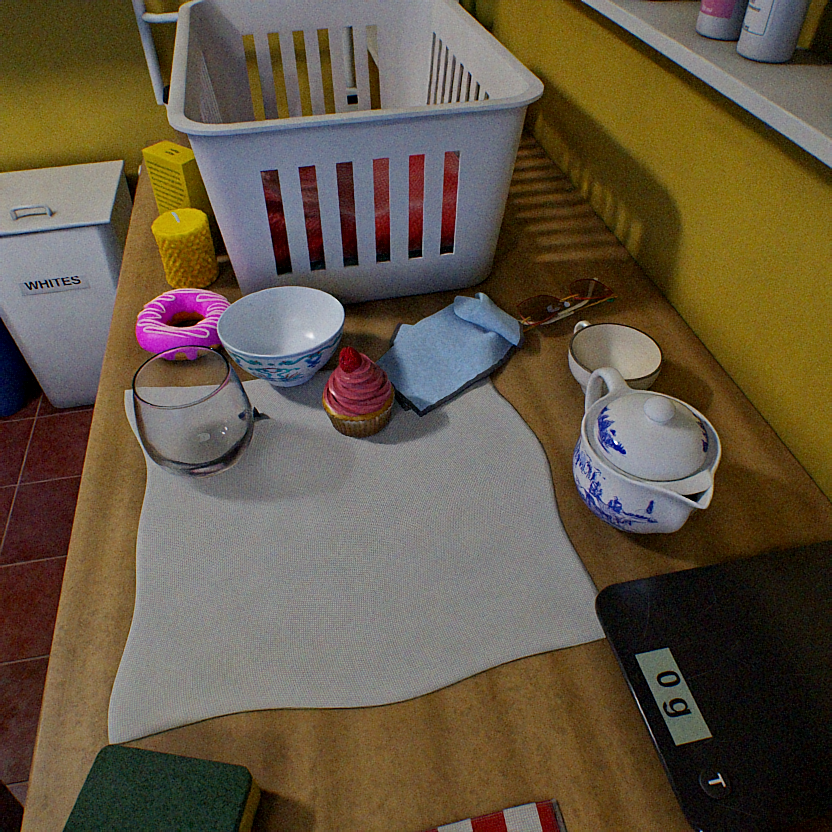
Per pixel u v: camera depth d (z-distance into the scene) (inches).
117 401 26.19
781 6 18.34
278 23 37.45
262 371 24.68
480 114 25.16
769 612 18.76
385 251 31.00
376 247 30.59
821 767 15.82
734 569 19.77
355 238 30.29
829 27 19.60
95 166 71.23
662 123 29.11
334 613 19.65
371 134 24.81
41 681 54.61
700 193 27.21
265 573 20.63
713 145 25.90
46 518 66.44
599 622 19.35
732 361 26.81
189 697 17.89
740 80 18.38
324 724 17.41
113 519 22.14
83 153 72.48
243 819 14.93
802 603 18.94
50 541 64.48
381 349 28.31
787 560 19.96
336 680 18.21
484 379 26.82
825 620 18.55
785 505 22.31
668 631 18.40
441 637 19.09
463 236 29.08
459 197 27.61
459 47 33.46
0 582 61.26
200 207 32.17
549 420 25.25
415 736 17.18
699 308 28.52
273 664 18.55
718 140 25.56
